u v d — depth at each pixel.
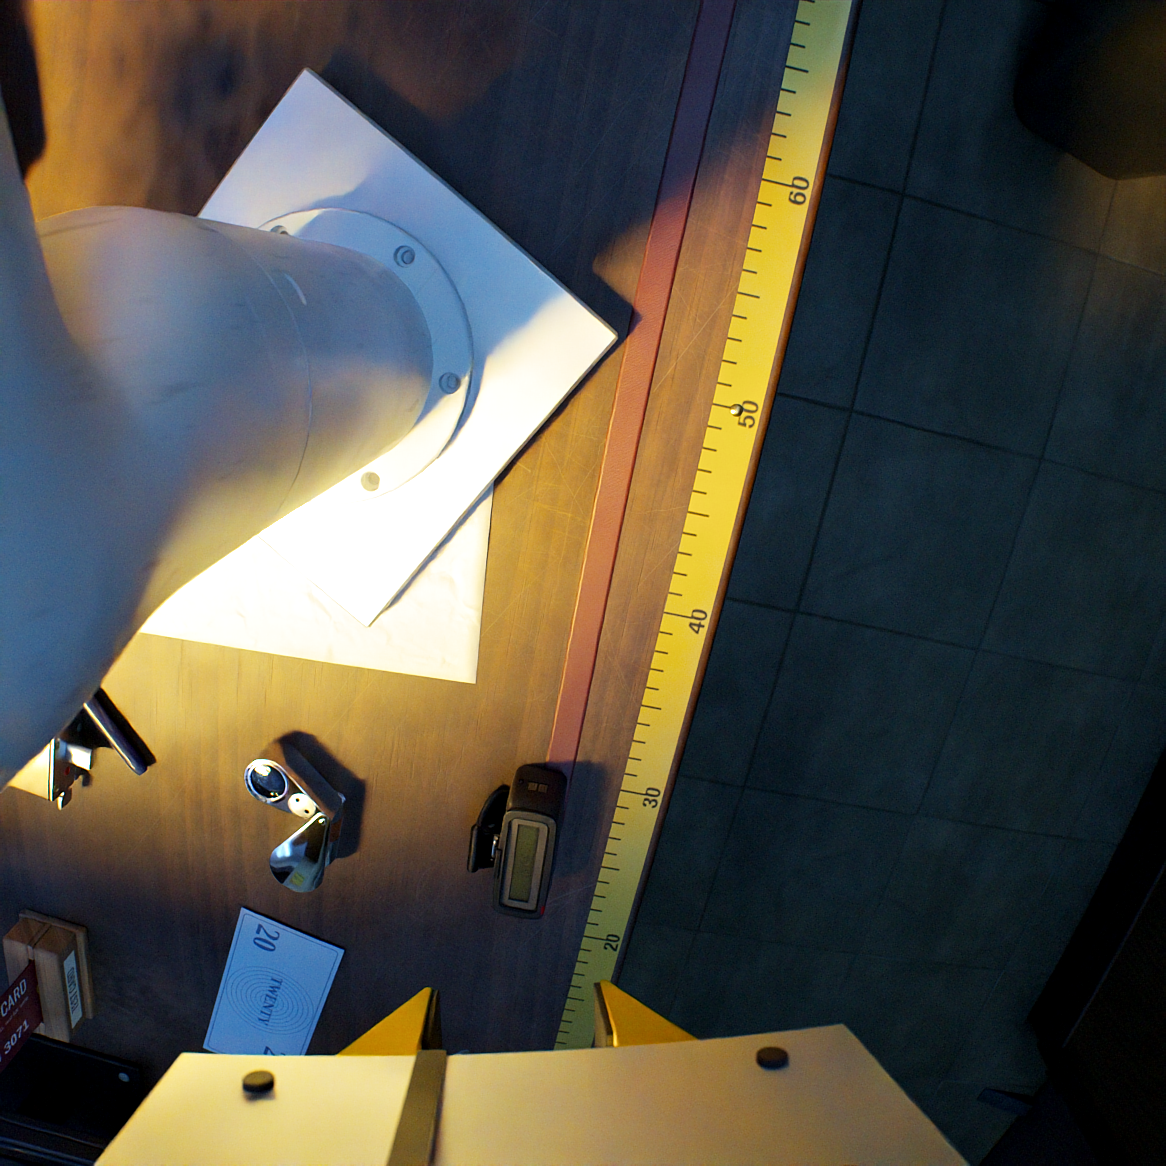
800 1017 1.632
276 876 0.432
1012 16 1.072
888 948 1.569
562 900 0.456
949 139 1.133
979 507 1.299
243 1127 0.123
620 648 0.409
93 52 0.333
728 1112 0.129
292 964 0.480
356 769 0.436
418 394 0.329
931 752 1.434
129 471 0.124
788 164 0.338
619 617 0.404
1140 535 1.297
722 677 1.406
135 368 0.139
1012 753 1.429
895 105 1.124
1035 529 1.304
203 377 0.152
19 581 0.097
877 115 1.130
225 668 0.422
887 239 1.184
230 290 0.174
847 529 1.321
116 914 0.480
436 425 0.352
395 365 0.286
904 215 1.171
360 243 0.331
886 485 1.296
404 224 0.337
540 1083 0.141
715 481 0.382
